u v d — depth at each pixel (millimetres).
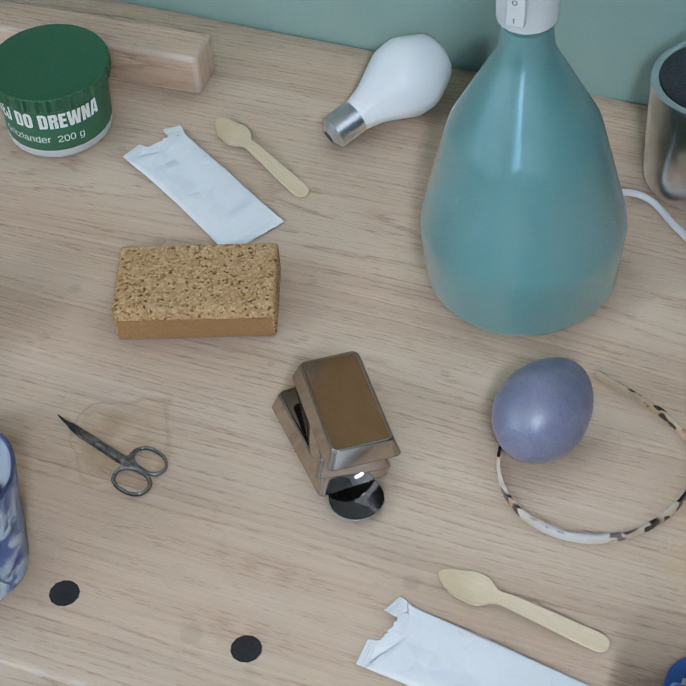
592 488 1133
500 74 1122
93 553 1122
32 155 1377
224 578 1104
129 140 1382
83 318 1259
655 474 1137
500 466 1149
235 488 1150
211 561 1113
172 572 1109
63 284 1282
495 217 1156
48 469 1169
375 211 1313
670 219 1283
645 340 1213
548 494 1132
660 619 1065
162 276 1240
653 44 1339
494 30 1385
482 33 1391
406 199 1320
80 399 1208
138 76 1419
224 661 1064
